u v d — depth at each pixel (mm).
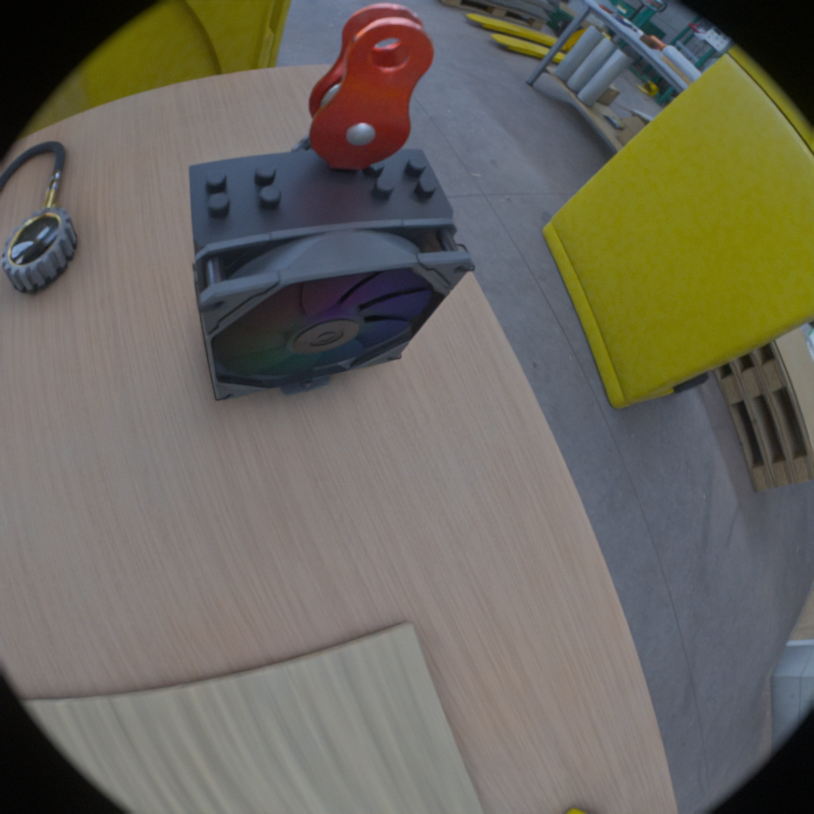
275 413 287
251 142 340
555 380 1504
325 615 262
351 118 145
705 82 809
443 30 2171
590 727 301
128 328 261
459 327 359
